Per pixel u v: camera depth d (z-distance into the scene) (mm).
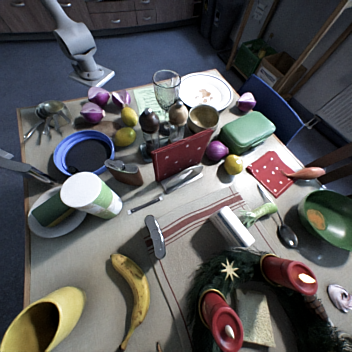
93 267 364
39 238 385
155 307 339
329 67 1451
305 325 309
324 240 375
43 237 370
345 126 1387
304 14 1502
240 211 444
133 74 1876
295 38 1601
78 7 1844
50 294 281
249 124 514
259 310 334
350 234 412
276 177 502
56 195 389
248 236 319
